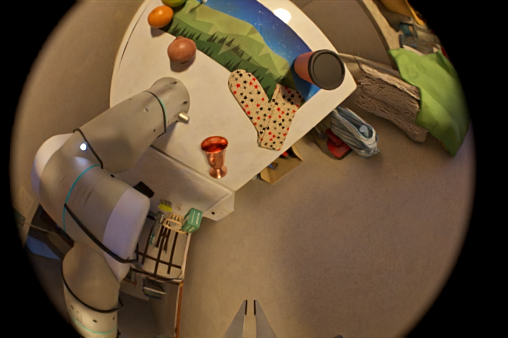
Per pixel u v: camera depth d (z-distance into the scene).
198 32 0.222
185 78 0.313
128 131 0.160
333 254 0.272
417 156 0.148
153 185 0.651
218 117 0.402
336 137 0.405
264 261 0.450
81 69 0.307
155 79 0.301
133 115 0.172
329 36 0.487
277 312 0.265
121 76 0.265
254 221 0.629
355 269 0.195
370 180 0.279
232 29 0.223
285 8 0.168
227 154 0.499
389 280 0.097
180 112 0.349
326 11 0.282
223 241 0.745
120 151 0.154
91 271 0.050
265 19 0.199
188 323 0.478
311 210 0.417
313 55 0.173
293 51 0.256
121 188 0.119
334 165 0.418
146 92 0.223
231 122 0.413
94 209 0.076
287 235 0.441
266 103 0.359
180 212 0.838
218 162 0.433
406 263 0.082
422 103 0.075
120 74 0.259
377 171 0.266
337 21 0.300
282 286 0.327
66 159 0.061
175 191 0.675
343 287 0.187
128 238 0.093
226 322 0.347
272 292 0.335
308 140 0.592
